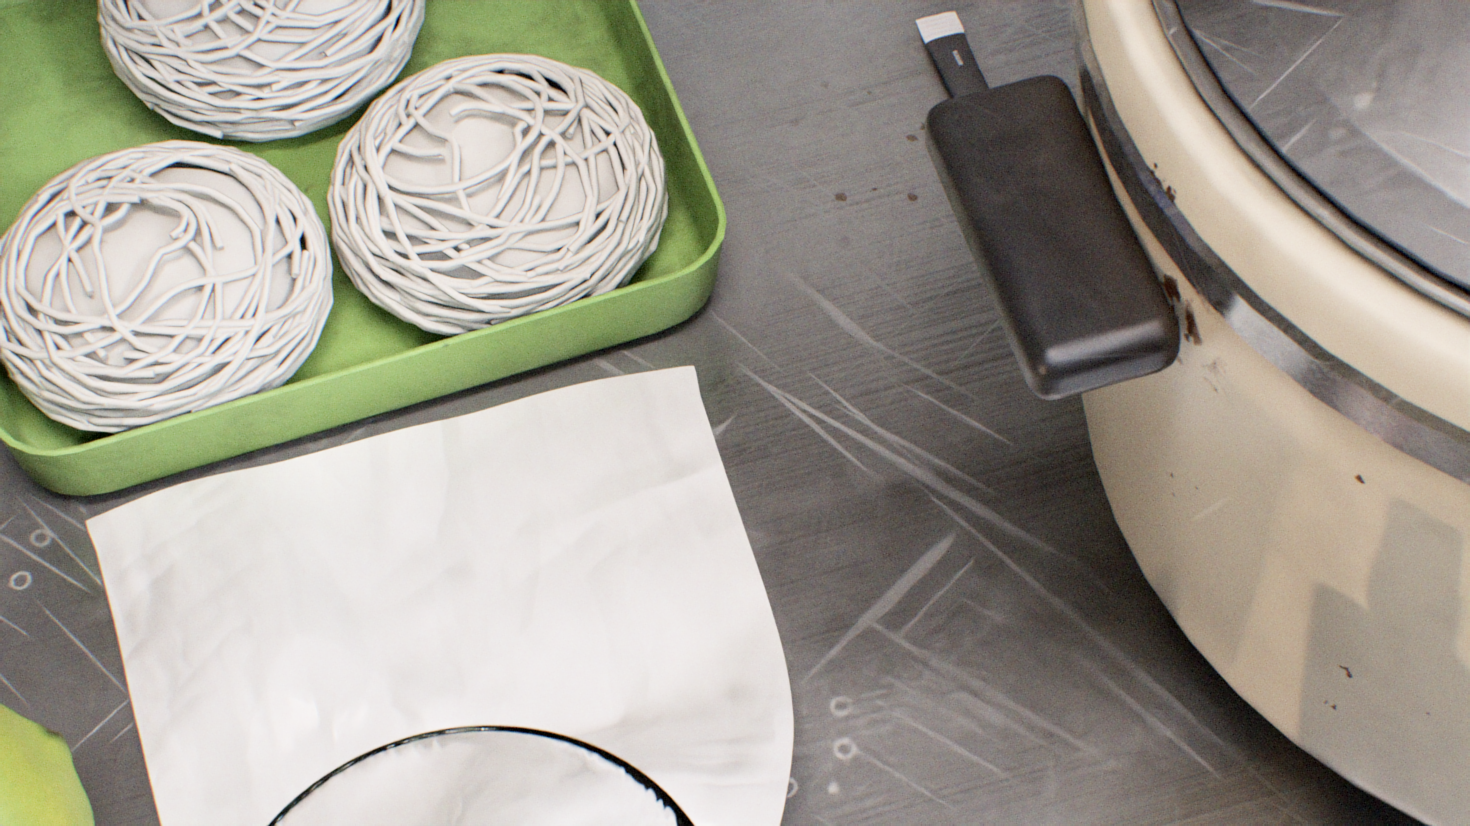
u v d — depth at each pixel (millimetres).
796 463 912
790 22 1003
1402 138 680
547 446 915
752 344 936
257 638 879
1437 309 667
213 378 906
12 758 806
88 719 880
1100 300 726
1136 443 797
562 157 923
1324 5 698
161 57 968
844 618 883
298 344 921
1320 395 691
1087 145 752
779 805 802
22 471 927
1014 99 760
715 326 941
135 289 907
